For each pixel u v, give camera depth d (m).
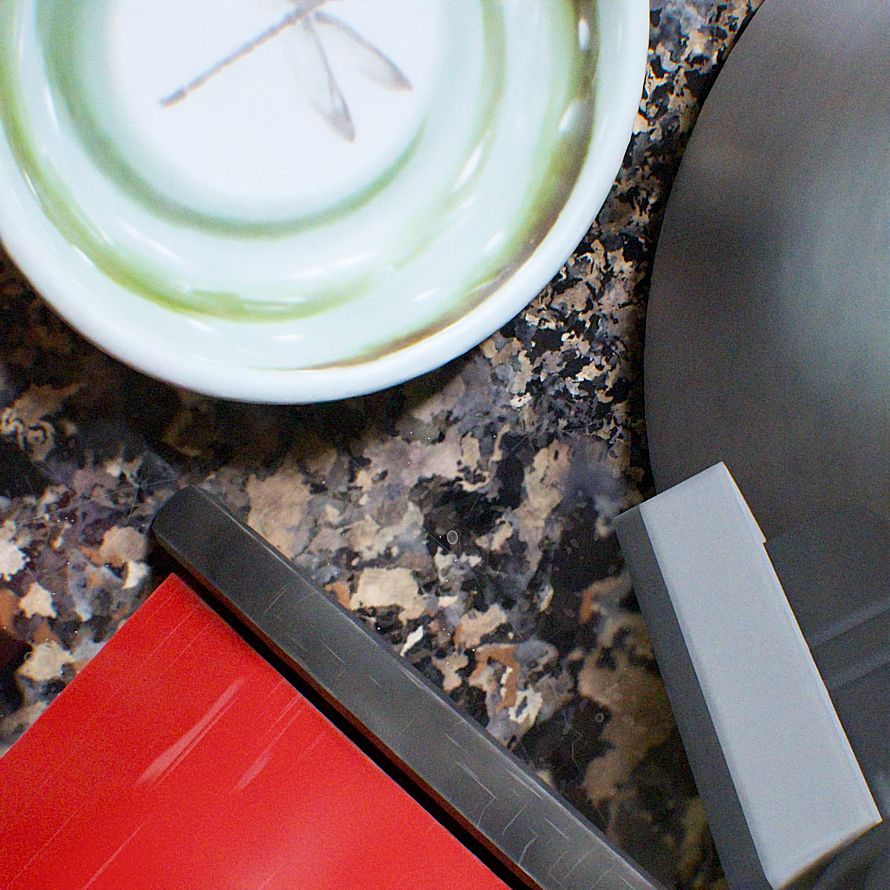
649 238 0.341
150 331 0.288
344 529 0.332
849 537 0.117
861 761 0.102
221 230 0.301
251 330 0.300
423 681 0.268
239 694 0.285
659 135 0.336
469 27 0.309
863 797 0.093
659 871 0.374
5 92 0.277
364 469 0.330
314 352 0.300
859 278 0.288
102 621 0.319
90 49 0.287
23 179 0.279
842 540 0.117
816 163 0.302
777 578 0.117
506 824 0.254
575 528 0.349
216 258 0.301
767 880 0.092
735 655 0.106
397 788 0.265
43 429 0.308
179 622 0.302
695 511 0.119
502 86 0.311
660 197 0.339
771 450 0.308
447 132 0.311
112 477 0.314
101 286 0.286
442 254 0.311
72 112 0.287
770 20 0.326
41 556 0.312
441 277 0.310
